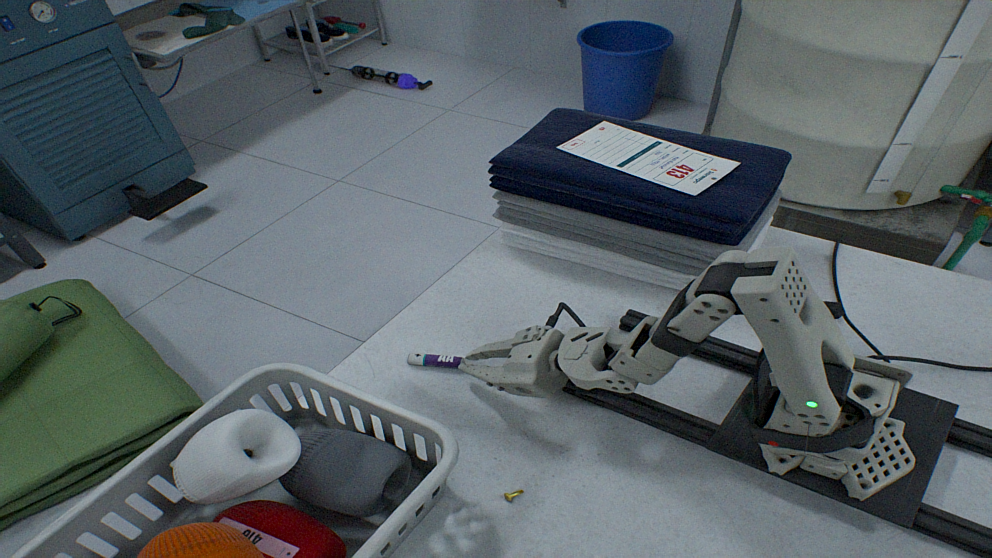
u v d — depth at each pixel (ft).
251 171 7.921
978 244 6.525
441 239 6.878
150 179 7.268
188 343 5.957
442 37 9.846
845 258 2.504
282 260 6.730
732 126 6.476
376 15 9.932
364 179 7.714
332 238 6.955
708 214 2.072
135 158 7.004
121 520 4.747
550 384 1.892
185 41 7.021
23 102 5.906
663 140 2.321
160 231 7.147
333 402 2.108
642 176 2.170
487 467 1.921
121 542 1.701
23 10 5.570
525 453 1.950
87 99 6.349
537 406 2.068
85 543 4.632
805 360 1.359
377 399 1.770
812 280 2.426
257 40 9.788
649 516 1.796
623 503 1.826
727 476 1.873
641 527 1.775
